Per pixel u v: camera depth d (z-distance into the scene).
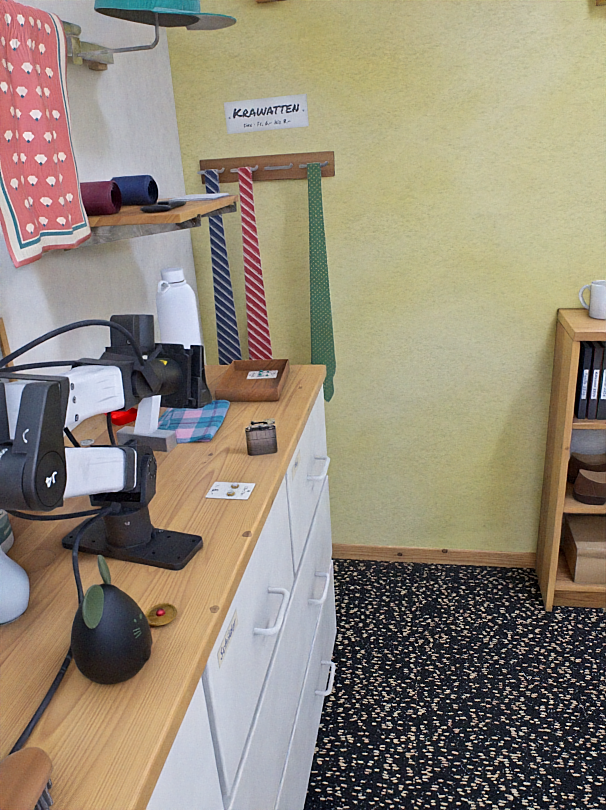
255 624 0.952
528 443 2.045
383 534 2.271
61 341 1.282
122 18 1.250
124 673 0.654
